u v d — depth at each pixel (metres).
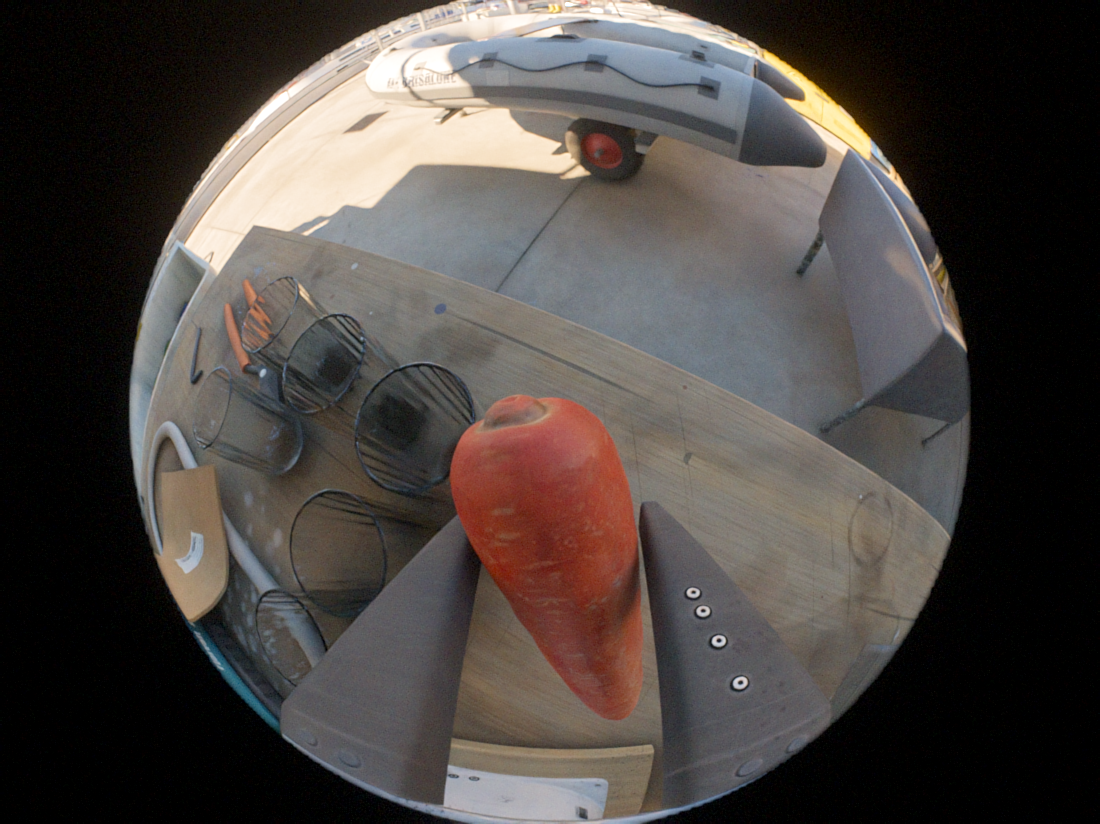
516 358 0.297
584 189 1.511
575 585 0.076
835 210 0.838
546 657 0.102
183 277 0.764
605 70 0.792
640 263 1.344
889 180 0.557
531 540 0.071
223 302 0.391
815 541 0.225
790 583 0.219
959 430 0.914
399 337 0.318
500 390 0.290
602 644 0.088
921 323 0.491
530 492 0.069
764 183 1.462
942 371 0.492
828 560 0.218
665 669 0.061
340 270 0.359
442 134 1.847
